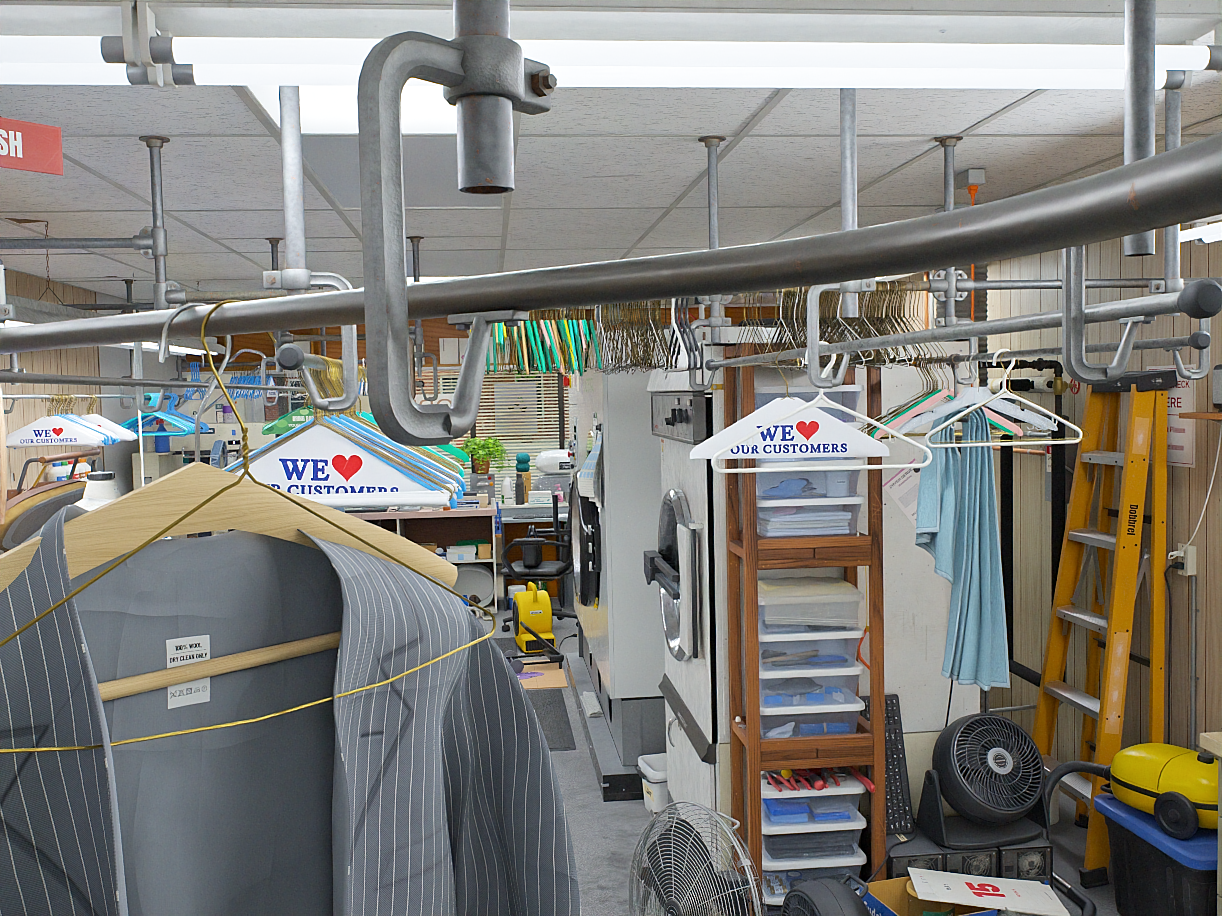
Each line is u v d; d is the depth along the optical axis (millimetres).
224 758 768
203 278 6475
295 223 1543
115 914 654
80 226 4480
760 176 3755
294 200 1541
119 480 7454
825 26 1333
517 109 584
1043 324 1298
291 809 809
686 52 1274
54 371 6392
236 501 746
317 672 826
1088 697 4364
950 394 3293
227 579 762
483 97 549
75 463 5423
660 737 5243
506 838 927
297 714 812
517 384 11712
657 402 4588
